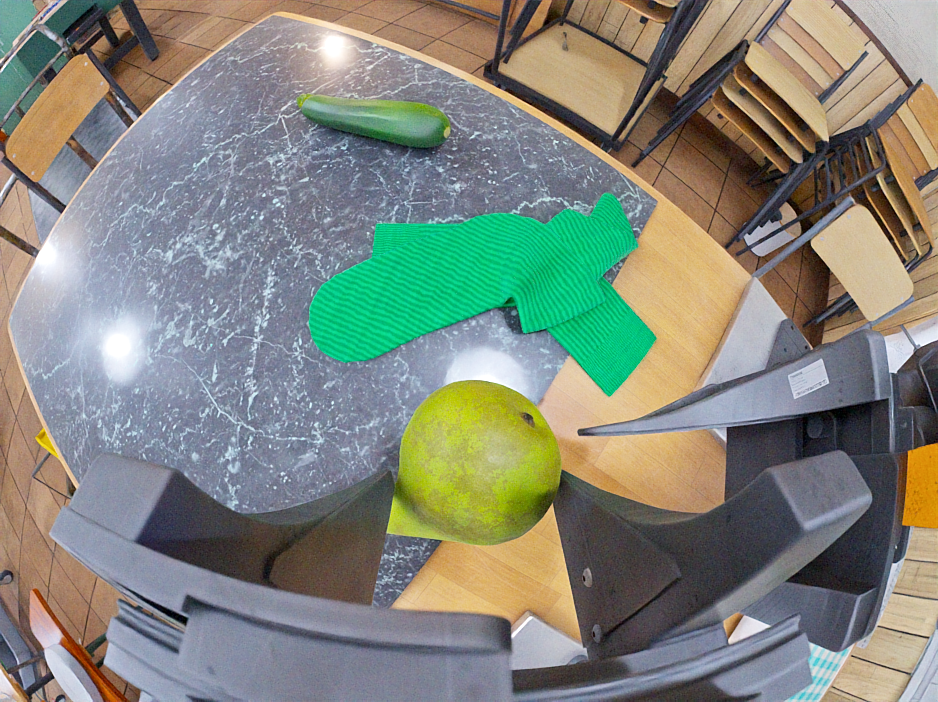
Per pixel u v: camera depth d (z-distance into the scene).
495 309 0.351
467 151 0.384
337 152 0.365
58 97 0.313
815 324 1.243
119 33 1.268
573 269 0.340
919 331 0.167
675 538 0.055
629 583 0.069
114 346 0.290
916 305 0.689
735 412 0.106
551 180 0.389
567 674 0.053
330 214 0.350
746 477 0.132
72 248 0.297
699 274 0.396
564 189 0.389
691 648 0.053
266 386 0.310
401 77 0.399
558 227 0.356
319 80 0.386
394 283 0.334
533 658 0.276
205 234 0.329
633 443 0.345
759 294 0.388
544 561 0.313
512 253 0.334
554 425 0.339
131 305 0.302
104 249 0.306
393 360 0.330
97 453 0.263
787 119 0.760
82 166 0.753
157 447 0.281
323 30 0.411
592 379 0.352
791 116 0.774
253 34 0.400
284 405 0.309
